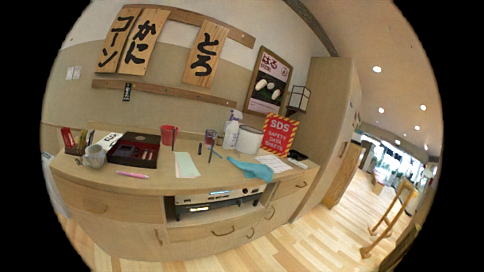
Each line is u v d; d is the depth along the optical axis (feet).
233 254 2.511
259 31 2.512
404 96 3.003
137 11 0.895
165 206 1.635
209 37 1.969
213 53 2.157
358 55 4.008
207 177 1.541
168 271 1.338
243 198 1.986
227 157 2.194
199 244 1.718
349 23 2.353
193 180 1.388
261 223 2.565
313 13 3.055
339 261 1.857
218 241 1.975
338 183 5.171
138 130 1.930
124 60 1.284
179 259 1.645
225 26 2.054
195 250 1.749
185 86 2.243
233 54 2.474
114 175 0.840
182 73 2.111
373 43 2.305
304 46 3.450
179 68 2.040
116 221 0.767
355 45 3.448
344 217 4.444
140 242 1.029
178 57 1.938
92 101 1.150
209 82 2.360
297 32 3.081
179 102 2.295
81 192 0.424
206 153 2.217
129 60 1.347
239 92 2.910
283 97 3.579
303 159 3.314
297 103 3.504
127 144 1.400
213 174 1.650
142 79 1.722
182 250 1.561
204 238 1.711
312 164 3.221
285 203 2.790
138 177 1.015
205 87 2.365
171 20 1.490
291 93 3.688
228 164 2.059
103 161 0.823
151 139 1.874
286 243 3.121
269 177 1.934
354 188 8.268
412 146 6.474
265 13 2.334
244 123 3.296
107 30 0.714
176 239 1.384
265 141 3.348
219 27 1.960
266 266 2.193
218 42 2.103
